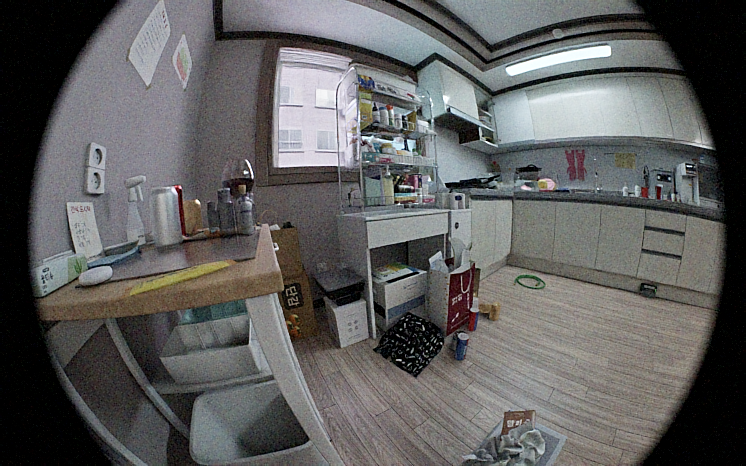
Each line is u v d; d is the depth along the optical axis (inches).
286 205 49.64
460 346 31.76
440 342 37.05
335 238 58.29
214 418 9.68
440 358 34.07
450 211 49.05
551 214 58.98
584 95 40.13
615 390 10.45
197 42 18.26
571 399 15.03
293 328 40.87
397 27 40.83
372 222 37.66
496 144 84.19
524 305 46.55
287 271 40.97
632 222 30.37
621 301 30.06
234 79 35.32
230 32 28.12
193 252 8.24
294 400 6.42
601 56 20.93
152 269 5.05
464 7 29.54
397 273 45.84
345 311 38.97
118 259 5.95
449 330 40.16
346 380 30.20
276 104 48.80
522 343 32.56
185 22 10.12
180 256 7.35
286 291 39.44
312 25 36.58
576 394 15.30
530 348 30.34
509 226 73.29
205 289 4.32
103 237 6.80
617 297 32.71
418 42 48.01
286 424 14.04
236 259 6.61
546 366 24.22
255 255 7.16
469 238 54.93
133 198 10.42
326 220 56.17
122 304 2.57
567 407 14.13
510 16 27.46
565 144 59.79
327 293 36.08
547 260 63.71
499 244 69.14
